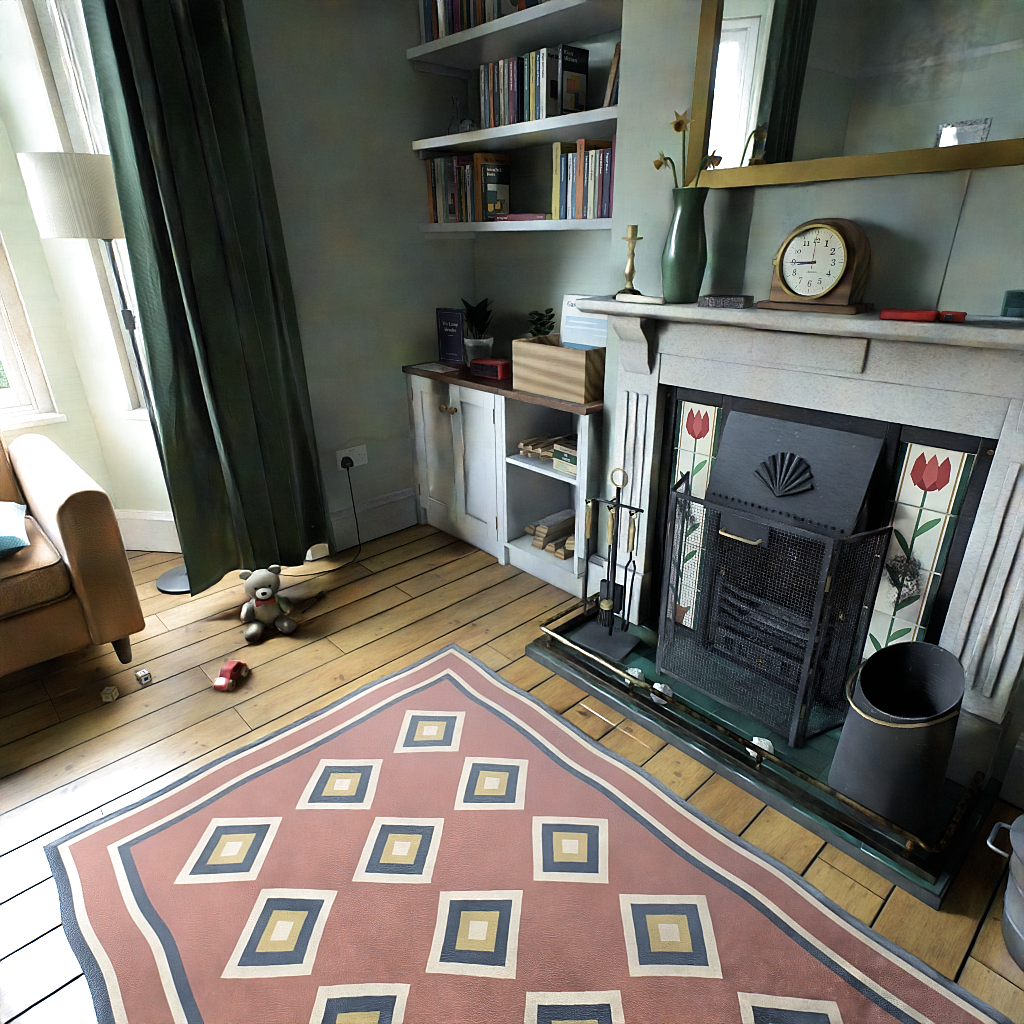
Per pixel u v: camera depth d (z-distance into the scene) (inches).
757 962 51.46
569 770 69.24
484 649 89.89
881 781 59.41
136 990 50.50
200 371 88.49
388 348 114.00
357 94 98.60
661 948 52.41
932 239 57.76
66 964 52.78
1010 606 58.47
